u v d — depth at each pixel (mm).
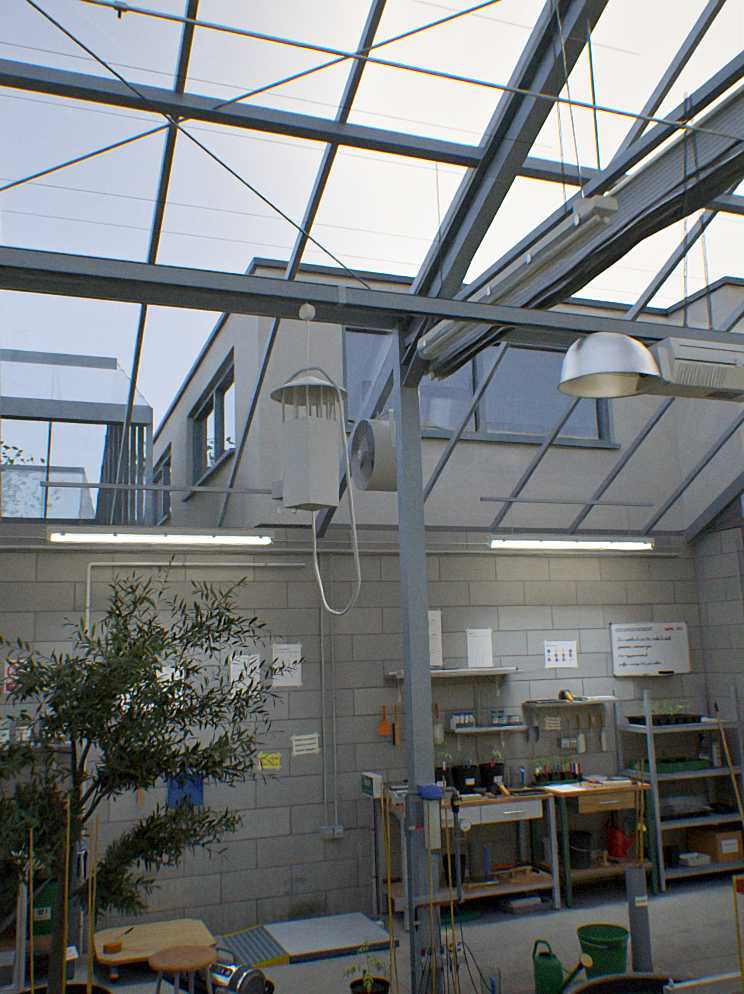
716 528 7872
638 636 7772
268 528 6802
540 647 7436
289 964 5567
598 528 8065
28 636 6093
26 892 5294
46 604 6166
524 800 6593
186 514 10302
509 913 6495
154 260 4736
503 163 4228
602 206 3060
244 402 7643
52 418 6827
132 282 2244
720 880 7215
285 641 6701
